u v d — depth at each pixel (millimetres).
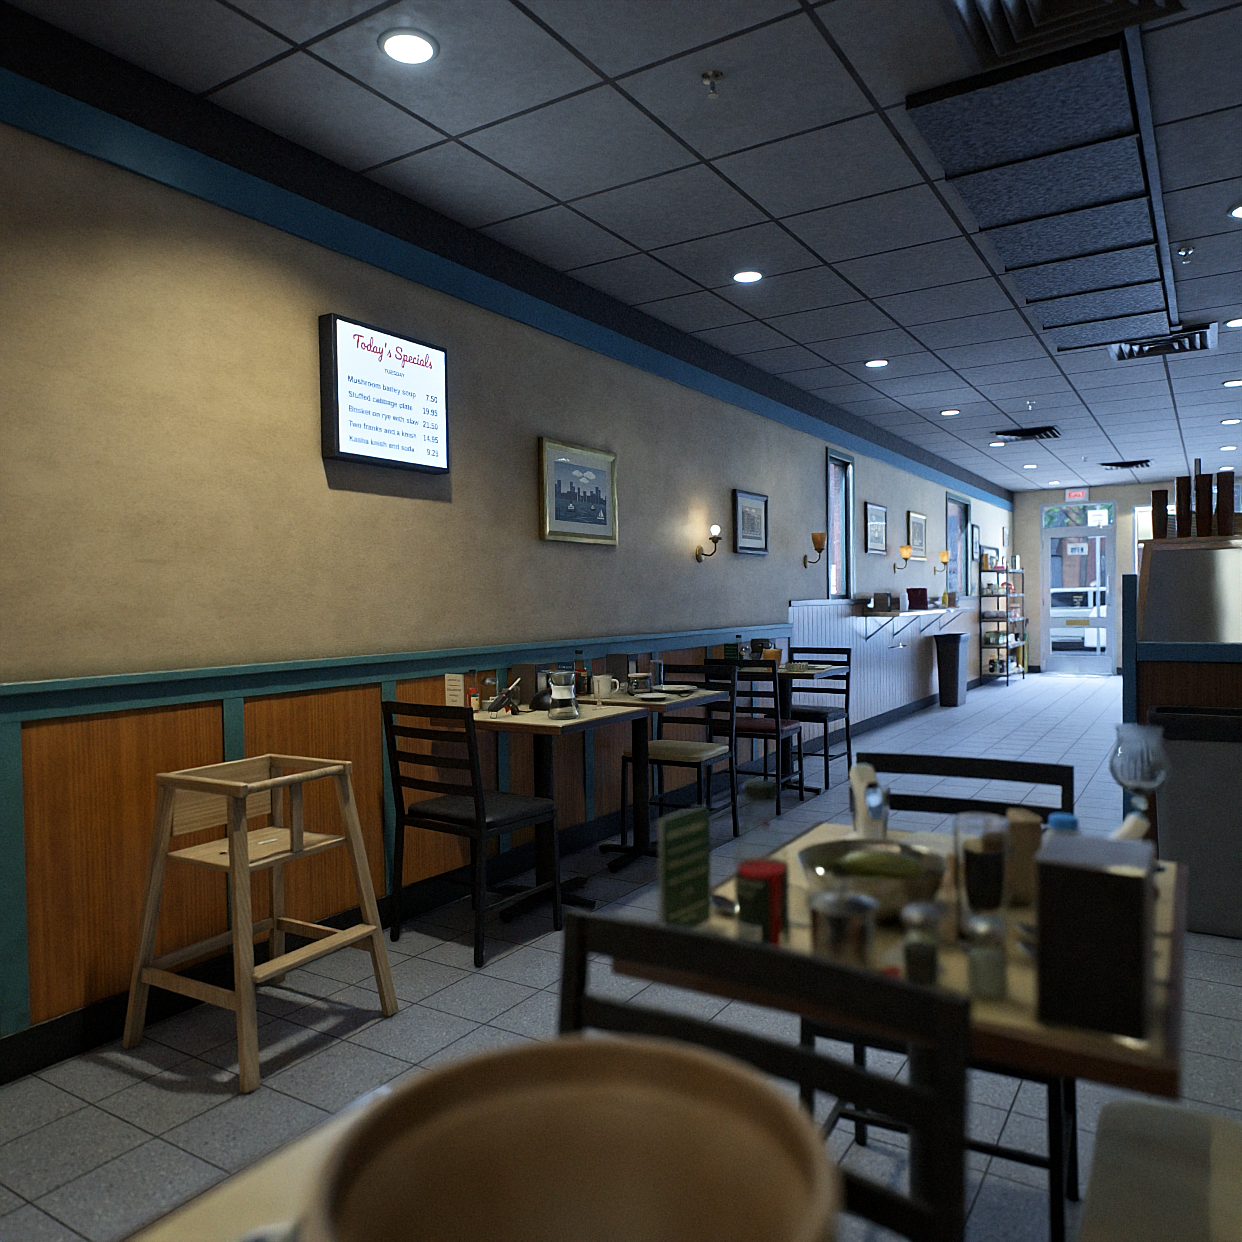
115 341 2597
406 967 3055
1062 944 918
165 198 2721
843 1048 2460
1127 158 3198
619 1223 601
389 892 3433
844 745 7461
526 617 4147
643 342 4971
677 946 957
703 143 3138
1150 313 4958
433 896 3625
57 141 2451
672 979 1124
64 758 2471
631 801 4872
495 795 3442
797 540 6841
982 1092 2232
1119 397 7341
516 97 2833
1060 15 2407
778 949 898
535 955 3140
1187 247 4158
